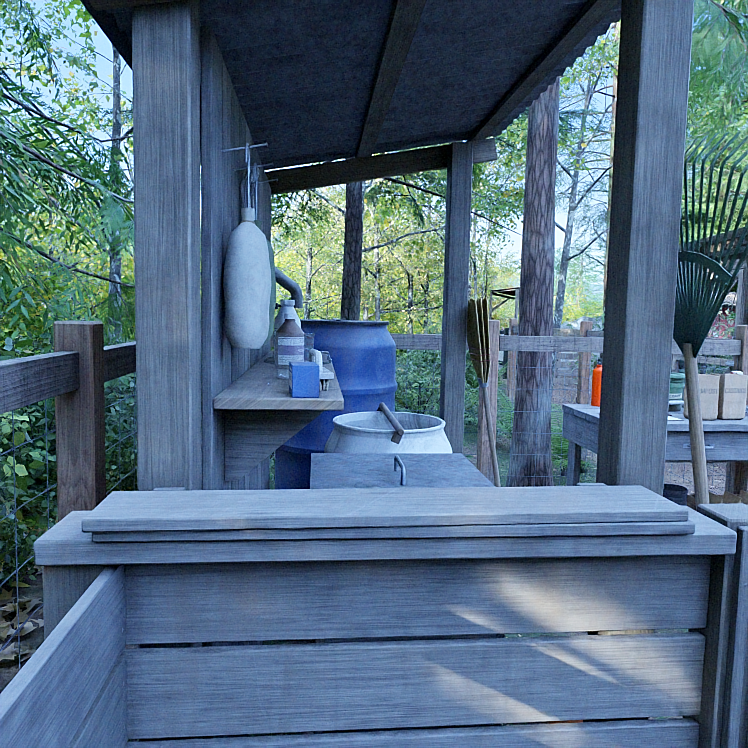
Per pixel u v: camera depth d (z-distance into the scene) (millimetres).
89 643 803
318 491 1018
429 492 1026
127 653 969
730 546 980
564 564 1021
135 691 972
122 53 1350
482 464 3512
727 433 2975
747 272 5623
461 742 1032
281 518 890
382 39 1523
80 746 776
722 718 1035
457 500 985
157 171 995
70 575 912
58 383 1305
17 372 1125
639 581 1036
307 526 895
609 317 1156
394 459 1593
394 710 1016
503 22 1545
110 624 885
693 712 1068
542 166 4041
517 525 934
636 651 1047
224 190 1240
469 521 923
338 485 1452
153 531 882
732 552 981
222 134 1211
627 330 1094
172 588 963
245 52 1484
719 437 2973
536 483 4186
